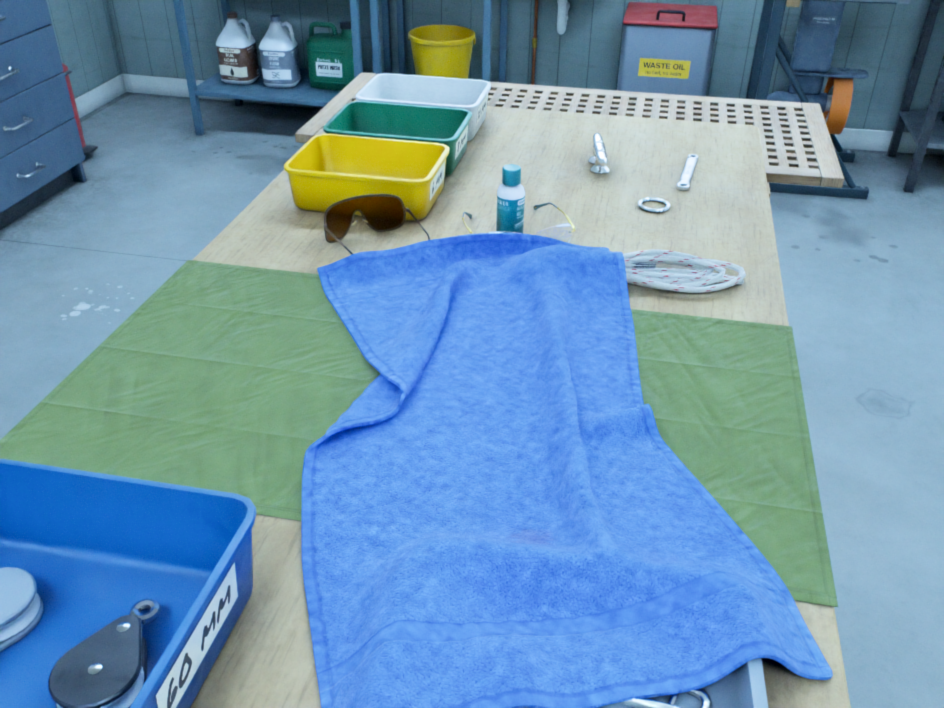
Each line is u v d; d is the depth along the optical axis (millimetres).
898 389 2524
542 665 681
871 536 2046
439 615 708
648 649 701
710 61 3663
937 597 1901
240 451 916
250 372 1034
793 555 804
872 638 1810
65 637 720
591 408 976
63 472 753
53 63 3380
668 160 1596
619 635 715
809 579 781
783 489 876
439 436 933
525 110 1816
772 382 1027
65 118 3482
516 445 922
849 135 4043
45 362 2596
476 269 1226
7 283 2977
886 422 2398
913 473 2228
